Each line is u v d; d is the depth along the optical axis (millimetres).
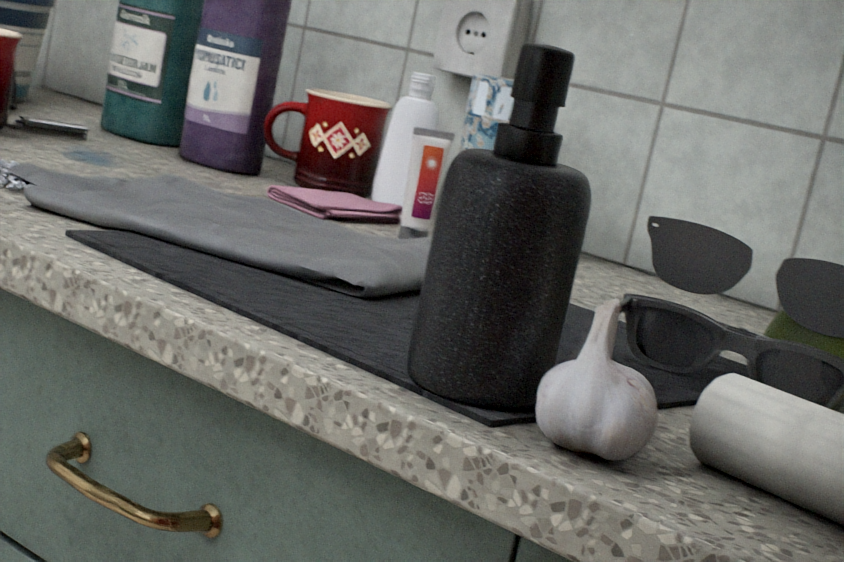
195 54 1434
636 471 670
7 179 1102
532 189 687
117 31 1545
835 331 836
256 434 830
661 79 1272
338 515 788
